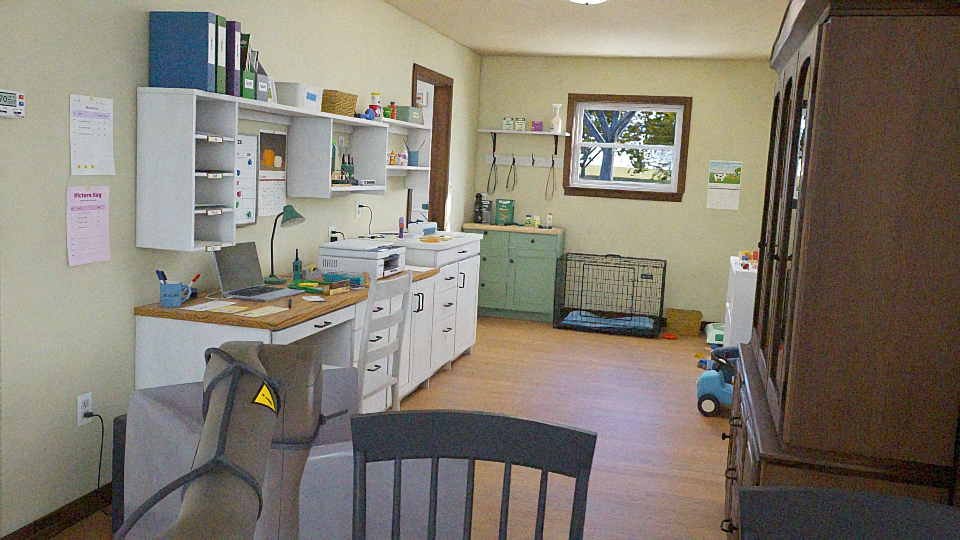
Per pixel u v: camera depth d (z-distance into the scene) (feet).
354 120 15.258
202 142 11.632
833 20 6.626
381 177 17.016
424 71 21.064
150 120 10.685
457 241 18.129
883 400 6.802
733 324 19.082
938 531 3.717
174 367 10.947
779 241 8.471
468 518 4.694
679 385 18.568
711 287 25.233
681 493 12.237
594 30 20.612
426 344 16.652
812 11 7.302
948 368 6.659
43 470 9.705
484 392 17.110
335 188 14.701
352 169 16.014
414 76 20.410
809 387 6.935
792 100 8.384
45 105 9.288
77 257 9.916
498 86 26.287
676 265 25.431
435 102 23.460
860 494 3.809
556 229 25.103
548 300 25.031
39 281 9.404
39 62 9.163
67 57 9.546
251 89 11.802
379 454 4.698
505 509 4.680
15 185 8.976
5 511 9.223
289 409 1.908
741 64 24.419
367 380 11.856
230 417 1.595
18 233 9.066
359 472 4.651
